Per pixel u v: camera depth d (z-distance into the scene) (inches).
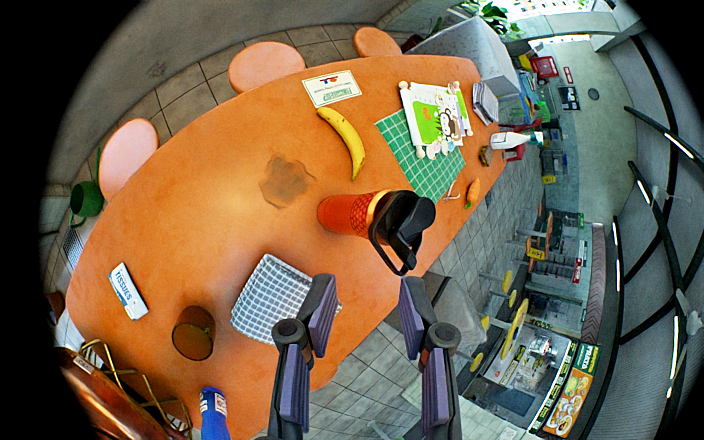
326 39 34.27
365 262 18.73
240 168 11.00
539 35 50.98
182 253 9.15
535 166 179.95
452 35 29.41
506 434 41.19
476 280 101.30
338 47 37.04
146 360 6.25
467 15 45.98
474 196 26.88
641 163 76.56
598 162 142.07
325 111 13.05
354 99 15.08
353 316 18.81
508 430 42.18
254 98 10.19
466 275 92.41
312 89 12.64
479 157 29.11
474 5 32.59
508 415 174.82
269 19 19.60
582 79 92.04
